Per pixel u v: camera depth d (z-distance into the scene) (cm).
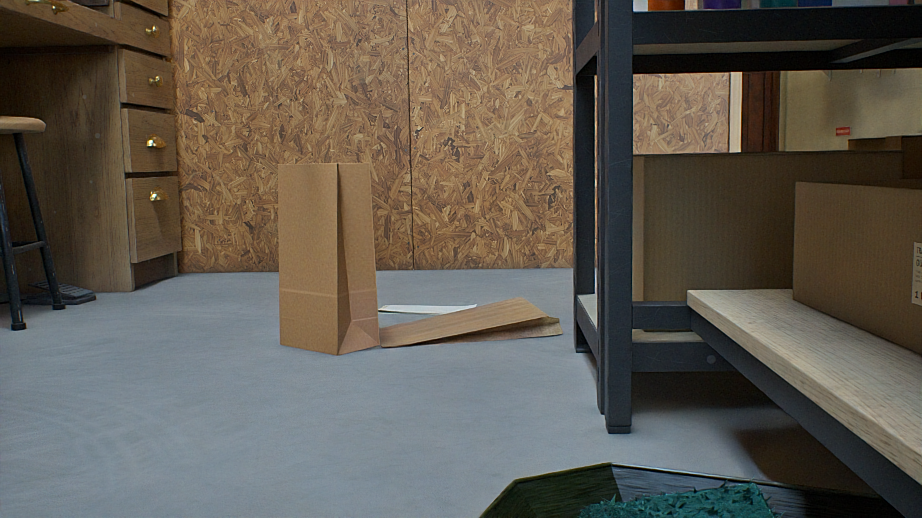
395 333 164.1
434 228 259.5
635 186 121.4
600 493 79.9
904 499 47.9
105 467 95.1
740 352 80.2
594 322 122.5
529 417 110.5
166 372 138.1
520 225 258.4
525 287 221.9
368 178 151.0
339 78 255.2
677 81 251.6
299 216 151.1
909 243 67.4
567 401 117.5
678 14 104.9
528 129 254.9
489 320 162.3
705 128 252.9
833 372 61.7
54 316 191.8
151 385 130.1
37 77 220.6
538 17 251.0
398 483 88.8
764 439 100.3
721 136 253.0
